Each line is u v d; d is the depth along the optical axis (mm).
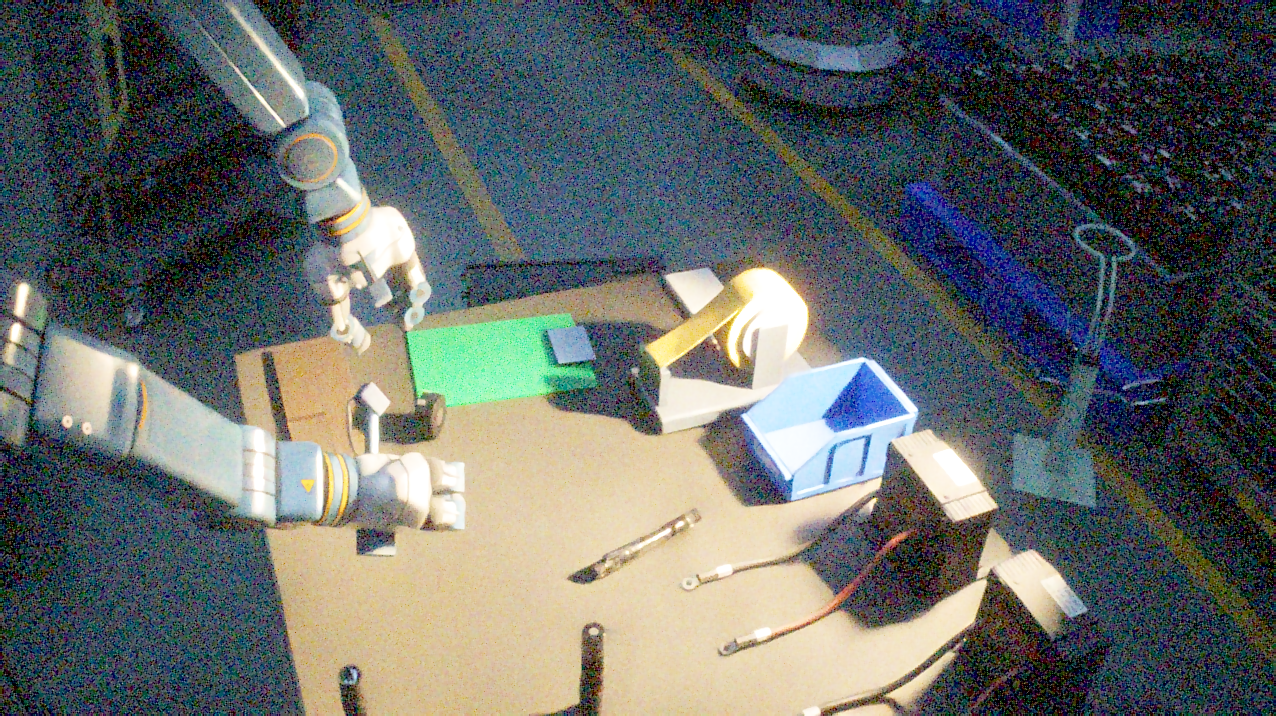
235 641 2003
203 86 3097
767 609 1073
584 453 1238
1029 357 2878
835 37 3942
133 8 2585
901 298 3065
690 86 4141
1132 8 3966
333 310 1066
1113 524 2384
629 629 1045
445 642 1018
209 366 2654
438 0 4733
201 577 2120
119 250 2820
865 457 1204
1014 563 996
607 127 3815
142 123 2894
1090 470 2518
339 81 4046
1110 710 983
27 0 2466
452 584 1075
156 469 691
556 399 1310
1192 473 2534
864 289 3089
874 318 2978
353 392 1287
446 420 1269
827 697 992
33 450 625
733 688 996
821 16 4116
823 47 3865
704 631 1048
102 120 2502
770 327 1265
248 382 1301
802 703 985
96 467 654
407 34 4449
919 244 3266
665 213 3359
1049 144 2803
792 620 1063
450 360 1353
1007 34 3672
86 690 1871
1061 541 2336
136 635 1988
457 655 1007
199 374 2627
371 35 4431
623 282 1516
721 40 4552
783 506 1188
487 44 4385
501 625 1039
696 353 1397
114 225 2922
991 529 1174
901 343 2893
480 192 3402
